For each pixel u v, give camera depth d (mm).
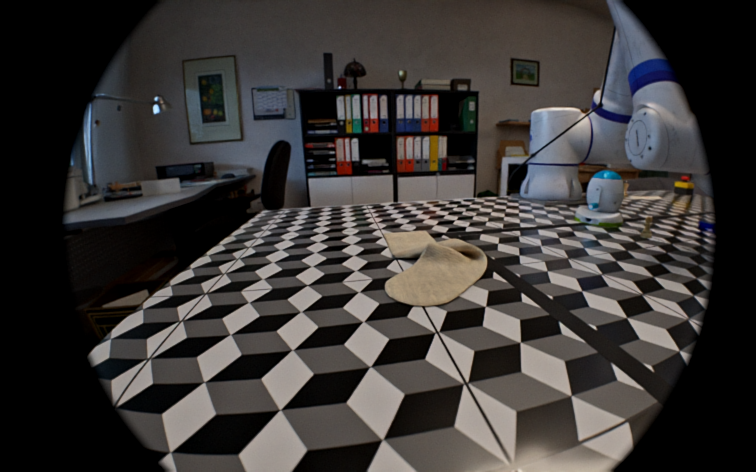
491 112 2992
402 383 201
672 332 225
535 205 860
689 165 361
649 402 157
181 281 380
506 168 1891
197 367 215
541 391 185
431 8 2627
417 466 141
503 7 2724
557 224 628
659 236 512
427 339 251
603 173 620
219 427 162
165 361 219
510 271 387
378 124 2548
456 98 2751
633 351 212
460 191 2733
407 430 163
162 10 2195
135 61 2276
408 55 2713
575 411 165
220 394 189
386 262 435
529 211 775
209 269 424
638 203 868
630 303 285
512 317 278
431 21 2661
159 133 2500
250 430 161
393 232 603
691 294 284
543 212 757
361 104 2520
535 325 263
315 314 296
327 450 151
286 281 378
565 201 854
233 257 476
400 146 2563
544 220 669
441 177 2667
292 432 162
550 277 363
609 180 604
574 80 3050
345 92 2363
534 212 760
